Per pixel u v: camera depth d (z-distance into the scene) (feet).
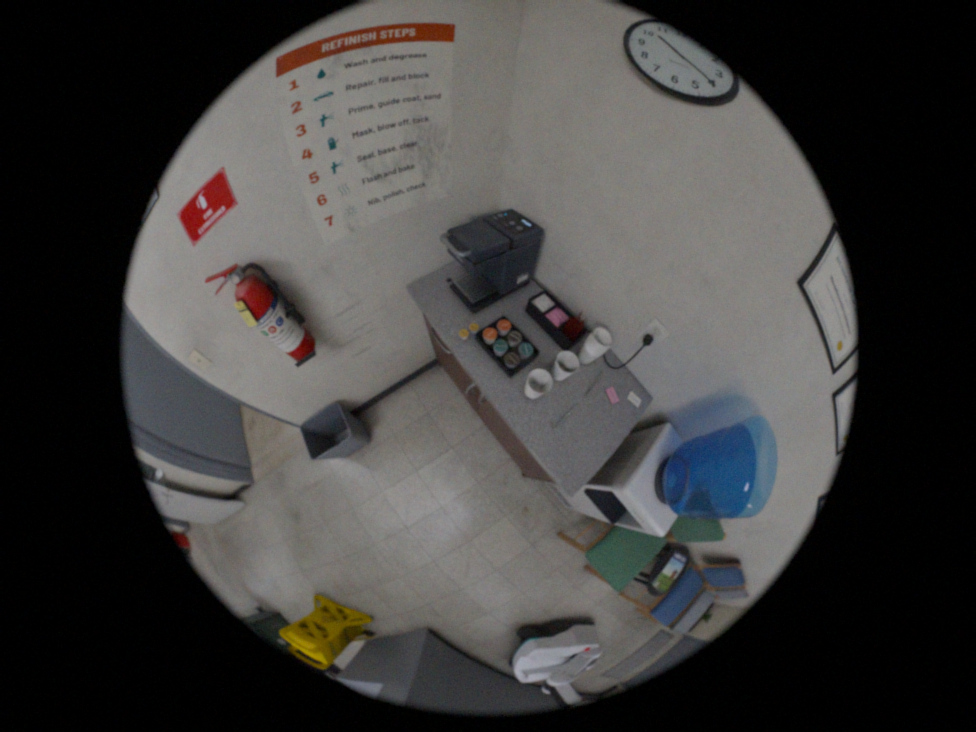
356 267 2.368
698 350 1.657
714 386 1.590
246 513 2.693
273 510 3.140
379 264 2.574
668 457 1.809
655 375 2.310
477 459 4.688
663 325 1.933
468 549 3.632
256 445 3.932
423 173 1.961
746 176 0.480
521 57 0.981
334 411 3.985
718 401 1.579
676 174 1.016
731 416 1.440
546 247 2.808
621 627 1.919
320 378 3.224
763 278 0.773
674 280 1.599
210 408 2.811
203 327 1.088
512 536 3.837
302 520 3.283
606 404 2.405
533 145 1.907
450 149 1.875
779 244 0.501
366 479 4.192
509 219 2.395
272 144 0.682
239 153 0.468
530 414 2.316
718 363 1.477
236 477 2.717
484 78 1.211
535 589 3.096
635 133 1.033
